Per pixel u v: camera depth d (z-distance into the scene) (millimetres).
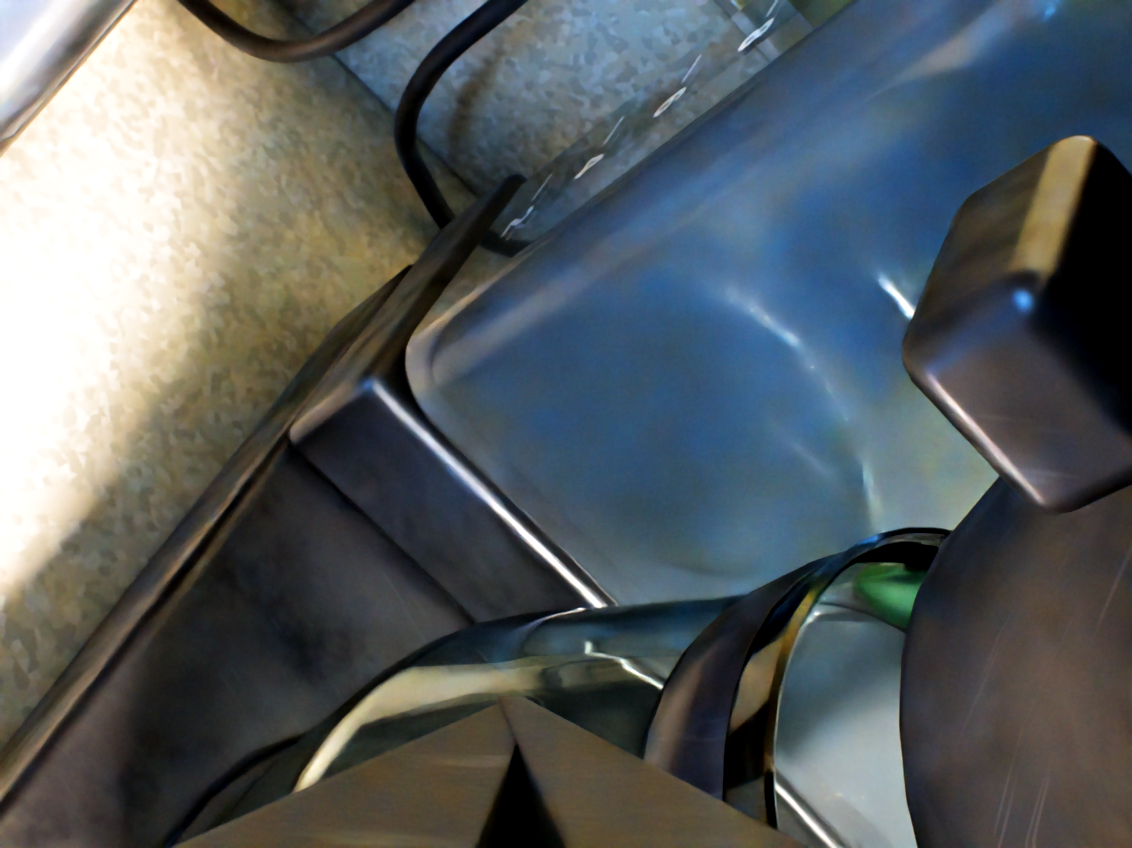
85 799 339
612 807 89
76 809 337
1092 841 190
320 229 494
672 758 252
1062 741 194
